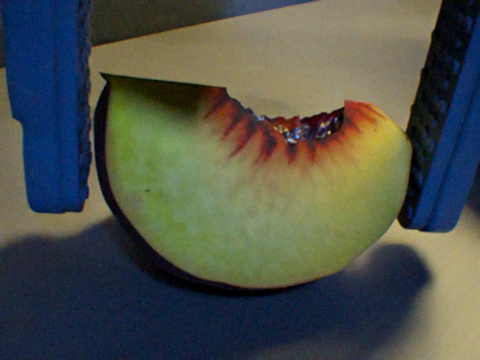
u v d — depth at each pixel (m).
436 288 0.145
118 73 0.258
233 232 0.123
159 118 0.127
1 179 0.176
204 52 0.290
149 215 0.120
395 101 0.251
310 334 0.129
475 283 0.147
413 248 0.159
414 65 0.296
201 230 0.122
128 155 0.122
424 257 0.156
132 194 0.120
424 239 0.163
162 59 0.278
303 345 0.126
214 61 0.280
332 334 0.129
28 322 0.126
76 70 0.119
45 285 0.136
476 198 0.184
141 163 0.123
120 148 0.122
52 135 0.126
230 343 0.125
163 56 0.281
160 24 0.325
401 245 0.160
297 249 0.126
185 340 0.125
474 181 0.194
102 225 0.159
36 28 0.112
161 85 0.129
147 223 0.119
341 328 0.131
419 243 0.161
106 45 0.291
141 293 0.137
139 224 0.118
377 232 0.133
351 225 0.132
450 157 0.134
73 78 0.119
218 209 0.124
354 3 0.407
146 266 0.145
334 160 0.136
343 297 0.140
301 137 0.140
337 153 0.136
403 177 0.140
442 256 0.157
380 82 0.270
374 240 0.132
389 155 0.140
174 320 0.130
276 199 0.129
